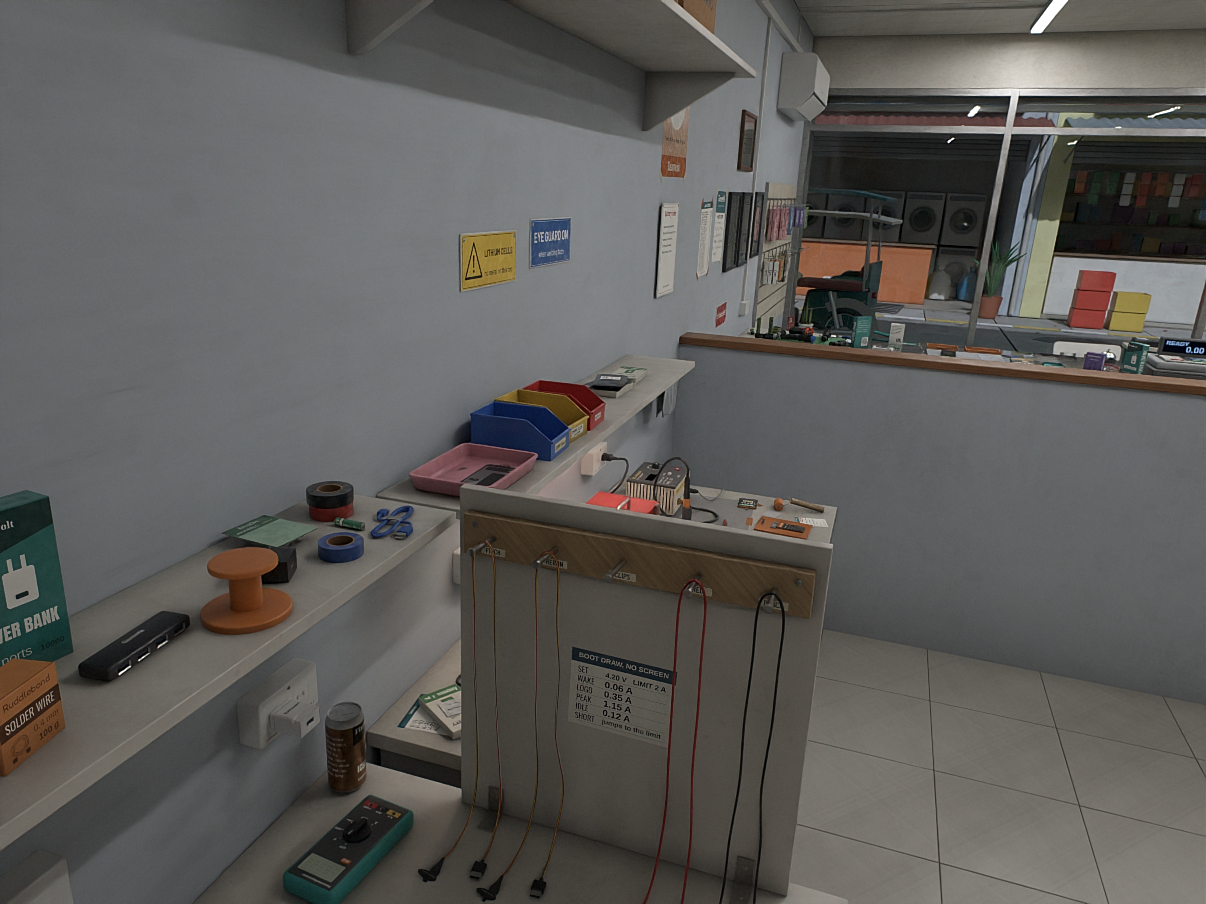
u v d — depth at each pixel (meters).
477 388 1.707
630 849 1.233
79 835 0.939
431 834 1.248
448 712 1.500
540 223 1.886
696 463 3.467
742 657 1.090
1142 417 2.906
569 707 1.199
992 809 2.505
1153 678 3.126
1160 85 5.412
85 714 0.730
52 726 0.697
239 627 0.861
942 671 3.217
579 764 1.221
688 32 1.819
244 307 1.061
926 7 4.929
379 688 1.503
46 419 0.832
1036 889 2.228
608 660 1.157
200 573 0.988
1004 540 3.160
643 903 1.141
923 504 3.218
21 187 0.779
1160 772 2.712
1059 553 3.111
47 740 0.693
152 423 0.952
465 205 1.559
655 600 1.109
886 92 5.902
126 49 0.861
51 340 0.826
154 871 1.053
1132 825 2.475
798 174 6.225
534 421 1.699
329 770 1.312
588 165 2.129
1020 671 3.246
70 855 0.932
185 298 0.972
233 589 0.879
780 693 1.087
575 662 1.175
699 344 3.312
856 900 2.158
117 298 0.888
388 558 1.048
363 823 1.207
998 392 3.028
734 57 2.177
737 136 3.880
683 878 1.191
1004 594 3.214
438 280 1.503
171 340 0.961
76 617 0.882
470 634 1.221
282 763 1.266
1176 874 2.305
